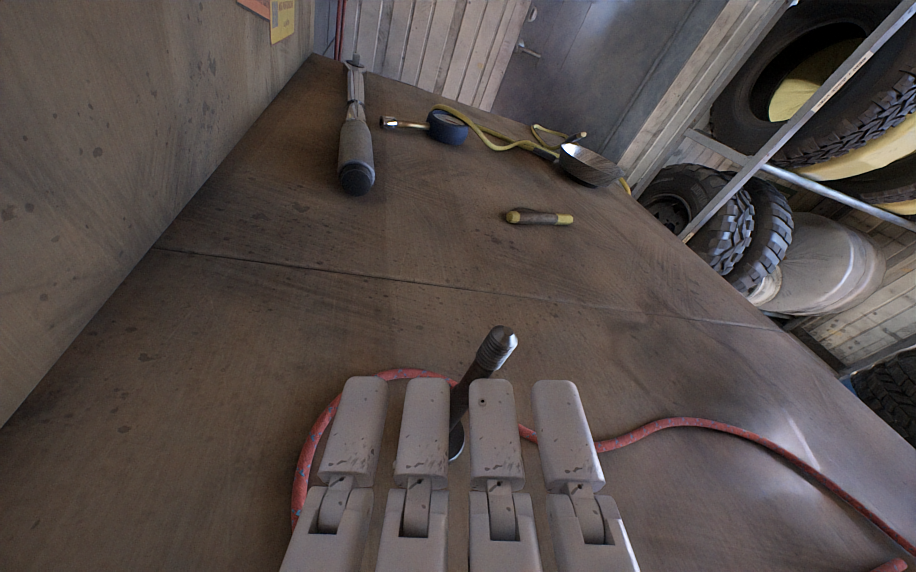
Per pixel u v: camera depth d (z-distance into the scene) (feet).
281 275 0.634
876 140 4.389
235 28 0.816
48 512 0.320
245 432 0.423
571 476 0.257
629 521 0.502
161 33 0.530
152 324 0.486
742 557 0.519
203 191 0.739
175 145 0.615
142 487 0.355
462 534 0.419
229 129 0.862
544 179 1.640
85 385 0.405
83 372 0.414
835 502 0.672
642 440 0.626
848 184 5.810
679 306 1.094
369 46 4.778
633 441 0.601
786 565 0.534
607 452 0.581
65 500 0.330
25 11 0.319
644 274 1.192
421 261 0.813
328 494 0.255
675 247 1.529
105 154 0.445
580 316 0.863
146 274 0.542
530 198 1.381
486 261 0.910
